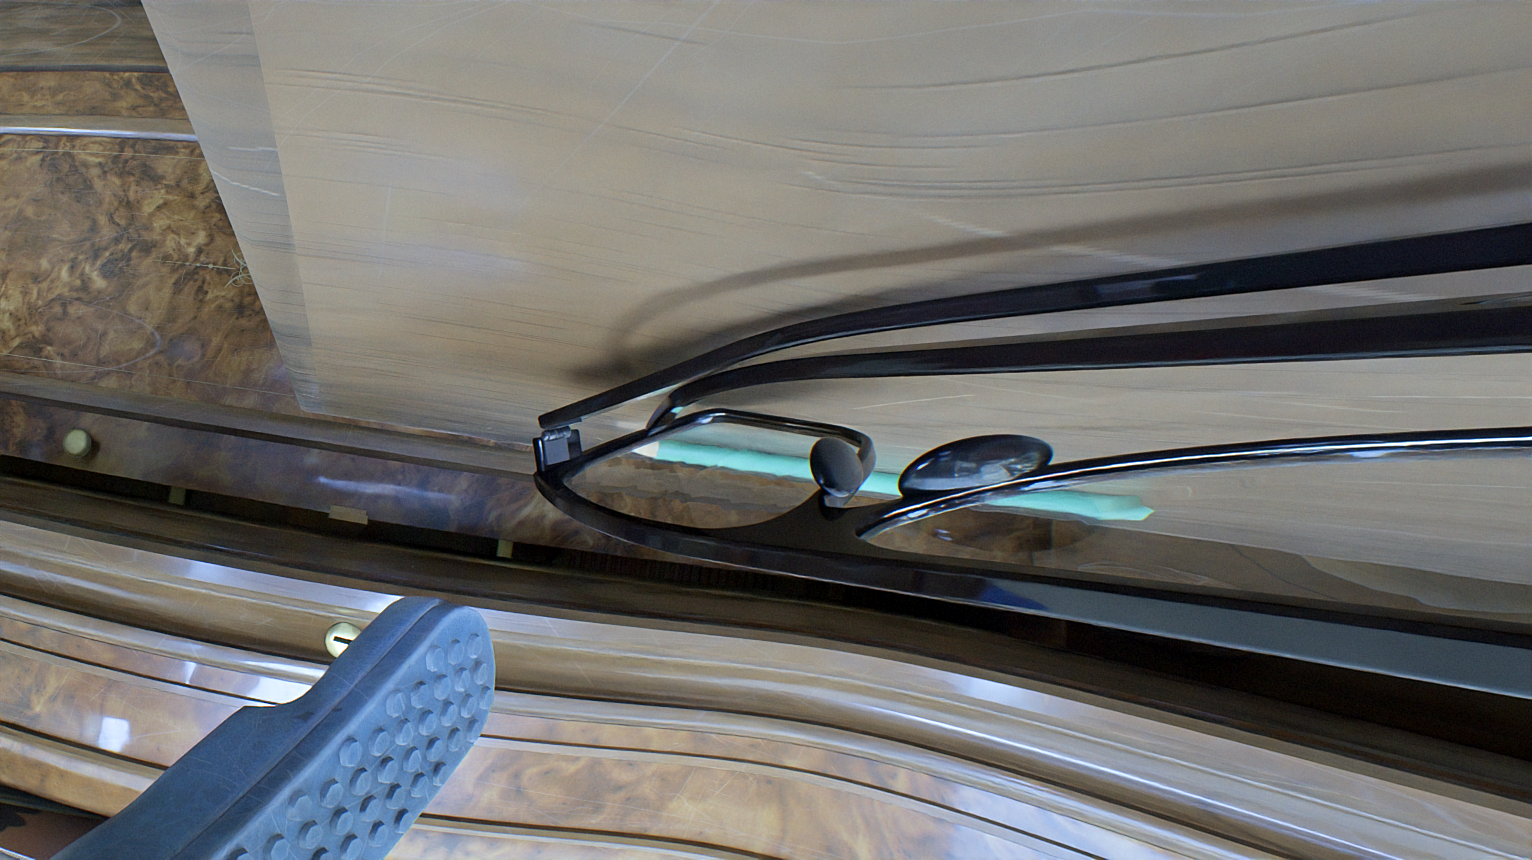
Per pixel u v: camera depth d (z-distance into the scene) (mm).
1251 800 245
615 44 50
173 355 692
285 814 62
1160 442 128
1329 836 243
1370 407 102
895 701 259
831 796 262
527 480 619
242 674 319
